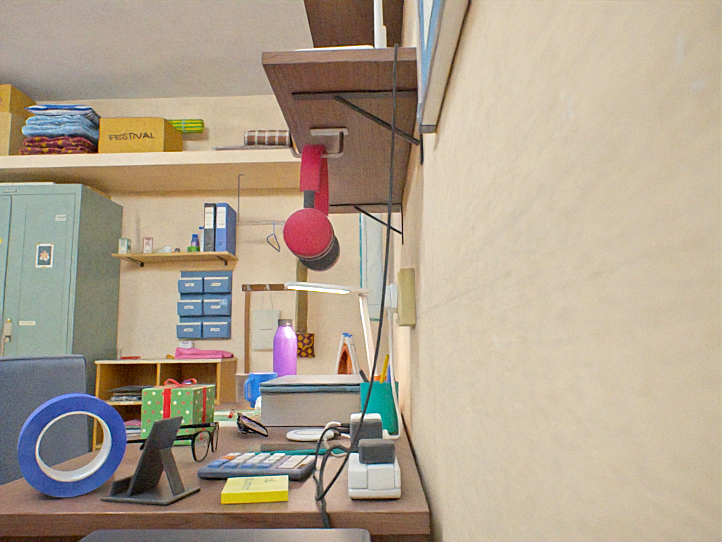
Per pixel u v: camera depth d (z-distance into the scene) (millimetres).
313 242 792
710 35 108
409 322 970
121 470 808
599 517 167
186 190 4157
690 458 117
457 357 463
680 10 118
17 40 3442
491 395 325
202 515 600
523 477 255
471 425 398
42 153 3654
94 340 3680
